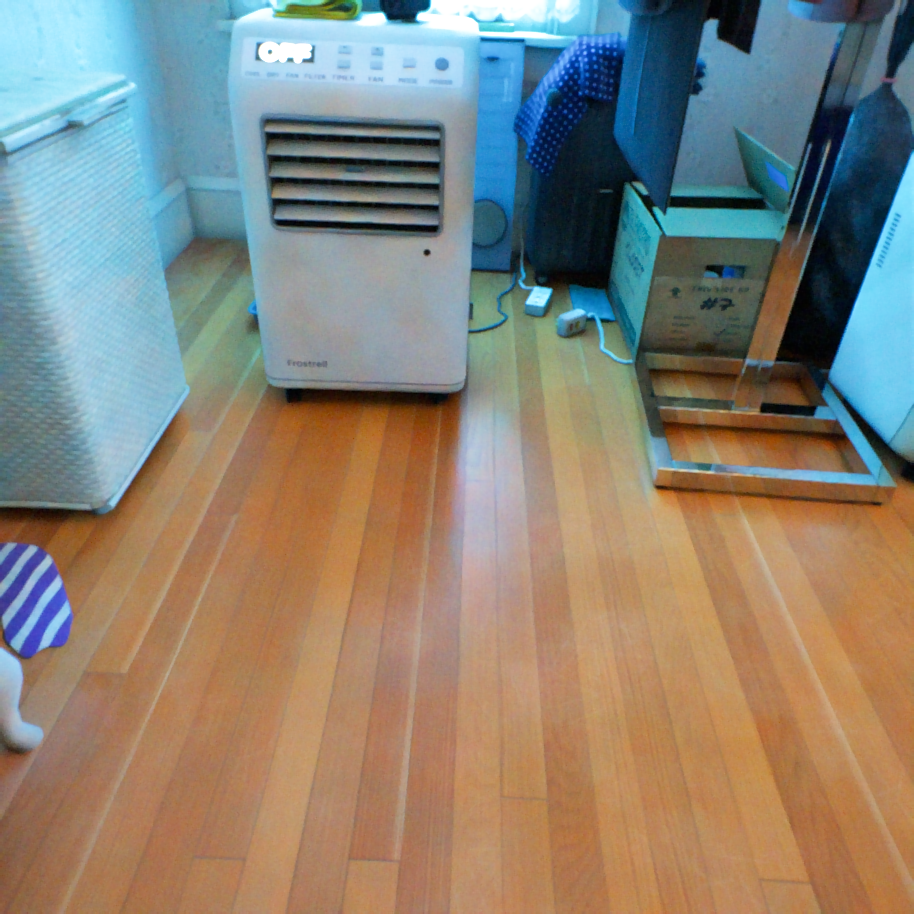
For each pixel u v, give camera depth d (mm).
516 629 1136
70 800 898
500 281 2274
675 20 1072
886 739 1006
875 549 1319
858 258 1717
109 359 1250
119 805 894
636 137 1296
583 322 1989
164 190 2263
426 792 918
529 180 2373
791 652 1121
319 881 831
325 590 1189
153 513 1329
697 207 2069
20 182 994
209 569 1219
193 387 1692
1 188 982
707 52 2162
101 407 1233
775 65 2177
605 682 1062
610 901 825
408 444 1535
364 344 1537
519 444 1550
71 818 880
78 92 1133
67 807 891
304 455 1490
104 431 1245
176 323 1956
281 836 869
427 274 1451
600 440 1573
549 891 830
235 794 909
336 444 1526
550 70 2037
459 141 1315
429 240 1413
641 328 1809
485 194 2252
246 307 2054
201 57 2208
